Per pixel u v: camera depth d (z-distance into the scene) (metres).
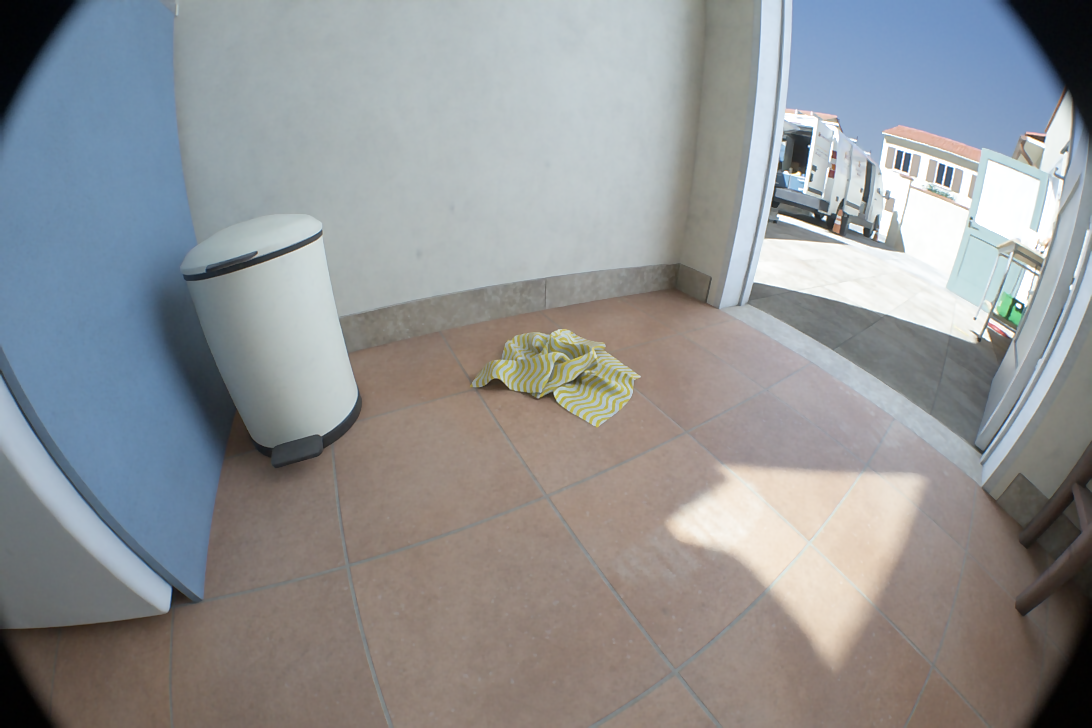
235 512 0.432
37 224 0.105
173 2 0.207
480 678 0.304
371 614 0.351
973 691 0.147
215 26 0.307
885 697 0.210
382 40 0.507
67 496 0.145
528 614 0.372
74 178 0.146
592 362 0.772
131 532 0.217
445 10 0.520
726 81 0.812
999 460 0.406
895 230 6.322
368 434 0.611
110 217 0.230
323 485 0.505
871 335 1.116
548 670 0.315
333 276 0.741
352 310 0.806
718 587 0.391
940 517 0.412
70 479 0.153
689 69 0.843
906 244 6.186
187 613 0.279
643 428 0.652
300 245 0.428
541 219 0.927
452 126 0.690
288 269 0.421
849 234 5.860
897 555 0.376
